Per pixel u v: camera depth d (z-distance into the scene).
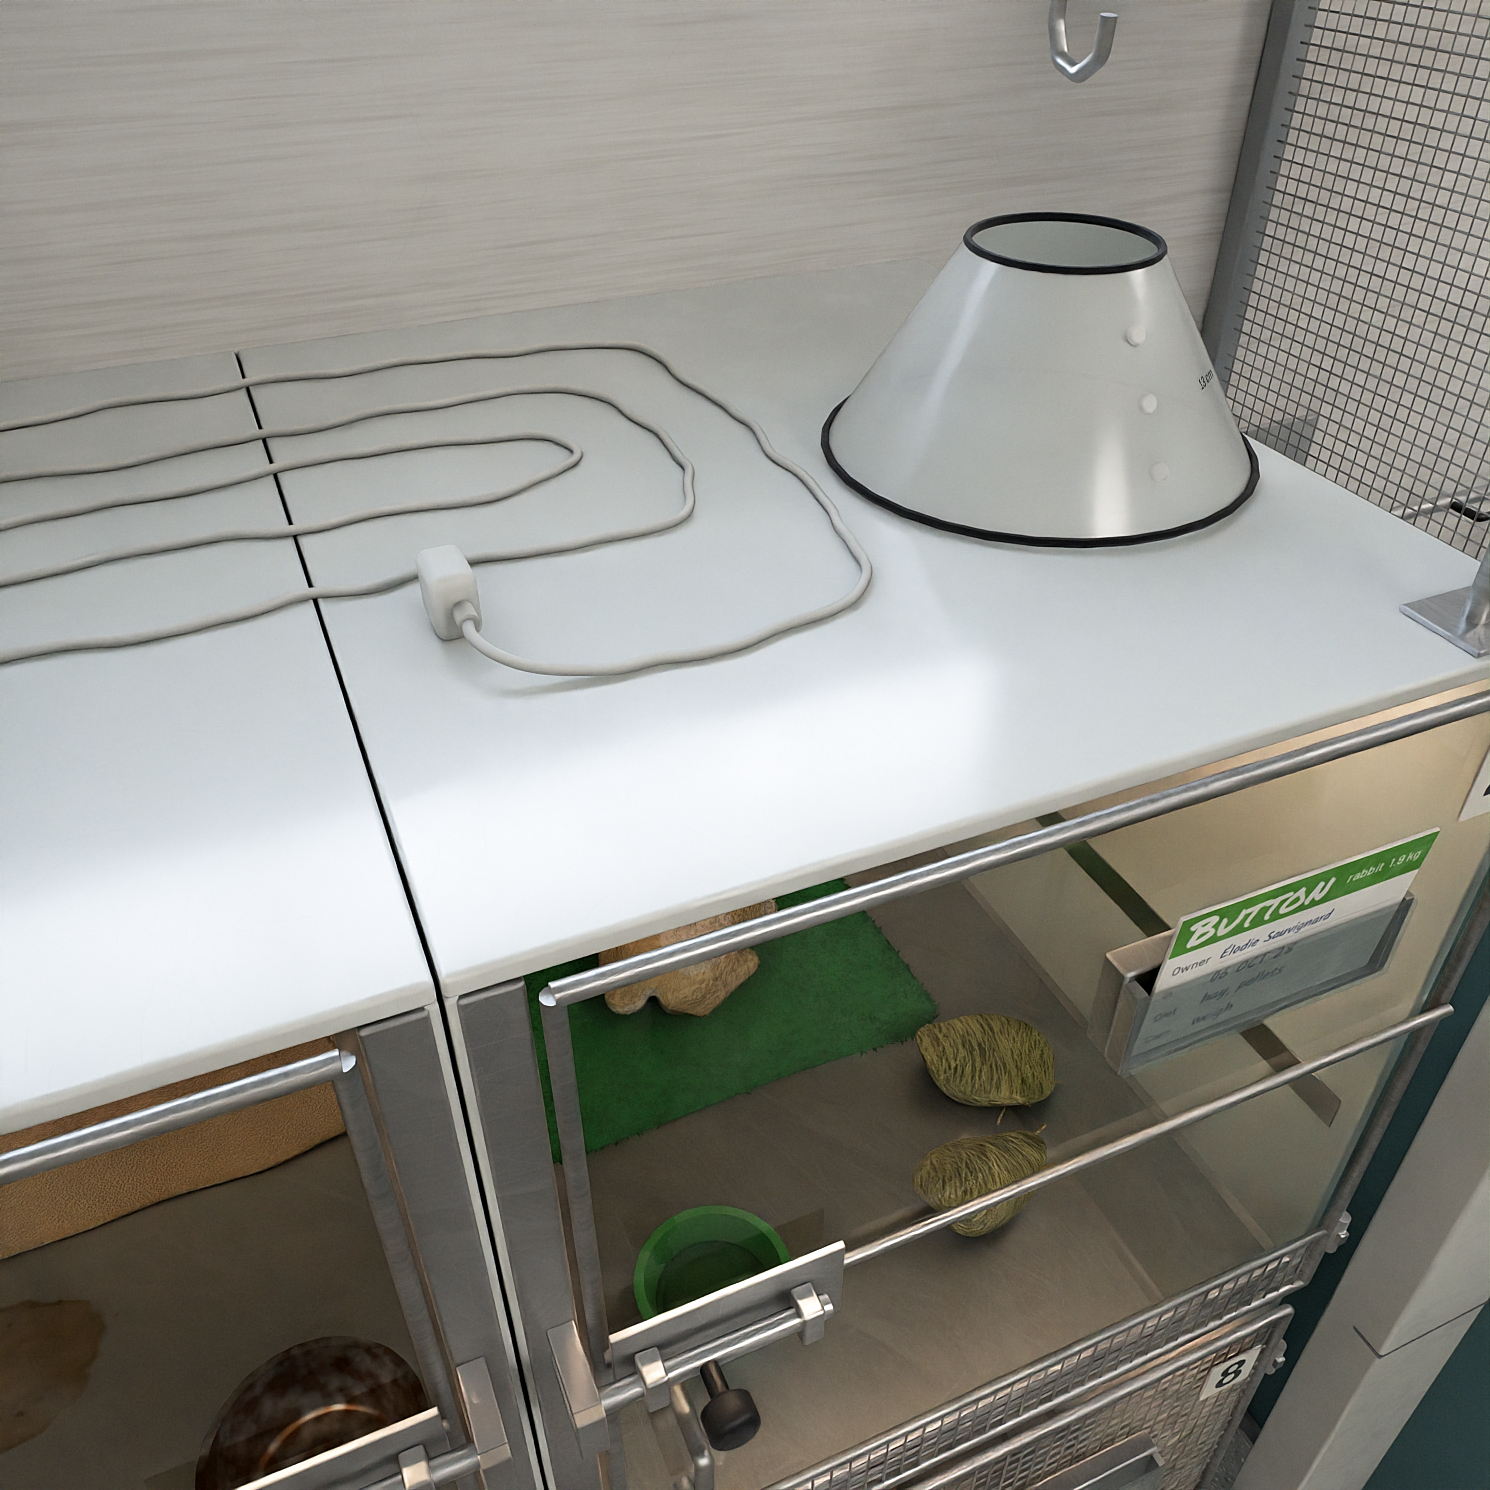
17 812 0.529
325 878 0.497
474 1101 0.497
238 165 0.899
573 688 0.601
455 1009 0.465
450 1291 0.558
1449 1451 1.413
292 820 0.524
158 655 0.624
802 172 1.068
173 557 0.704
